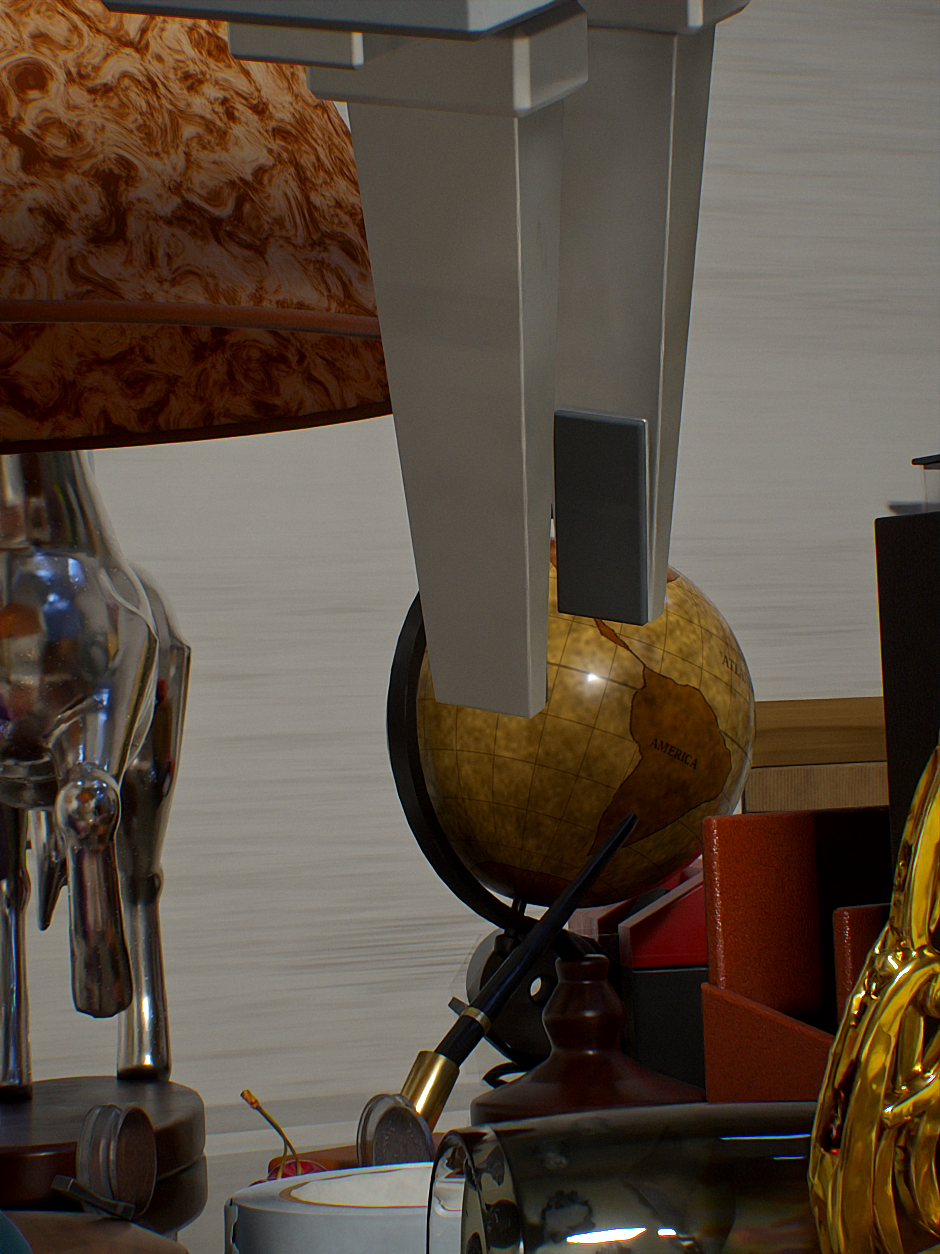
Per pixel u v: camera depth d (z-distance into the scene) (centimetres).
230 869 249.1
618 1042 146.6
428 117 46.1
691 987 153.8
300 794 251.8
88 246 85.7
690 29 49.3
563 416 52.2
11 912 149.5
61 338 115.1
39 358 115.5
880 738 270.2
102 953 128.6
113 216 86.5
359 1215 84.9
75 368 115.5
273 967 250.1
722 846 95.8
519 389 47.3
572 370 52.1
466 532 48.8
